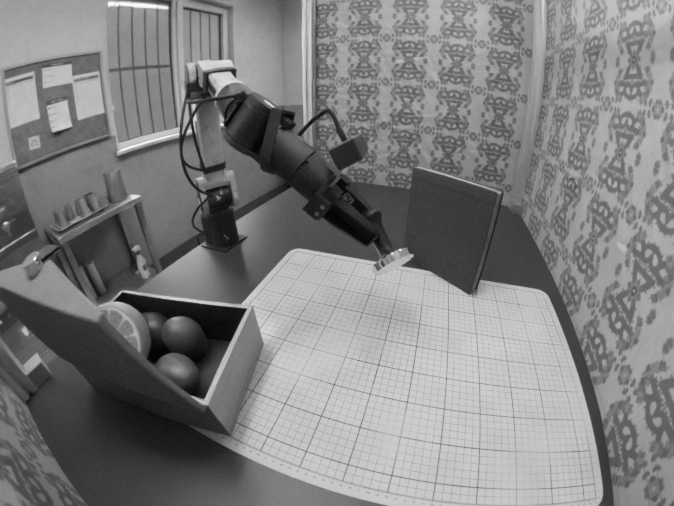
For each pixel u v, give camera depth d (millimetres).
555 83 572
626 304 267
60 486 121
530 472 210
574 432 237
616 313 287
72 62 906
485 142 880
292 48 2886
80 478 161
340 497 215
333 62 921
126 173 1584
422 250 576
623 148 297
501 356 370
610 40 270
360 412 306
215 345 385
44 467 123
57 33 718
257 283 535
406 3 722
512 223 813
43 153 938
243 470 234
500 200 423
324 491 221
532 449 235
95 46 1010
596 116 377
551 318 431
